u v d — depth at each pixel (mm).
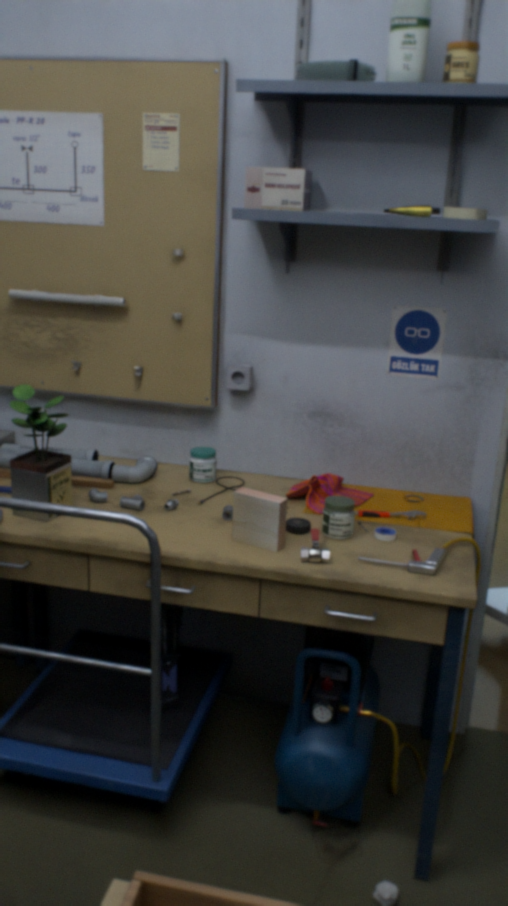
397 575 1848
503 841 2157
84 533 1994
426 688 2567
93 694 2387
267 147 2204
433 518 2188
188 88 2161
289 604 1882
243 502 1952
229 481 2400
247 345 2376
